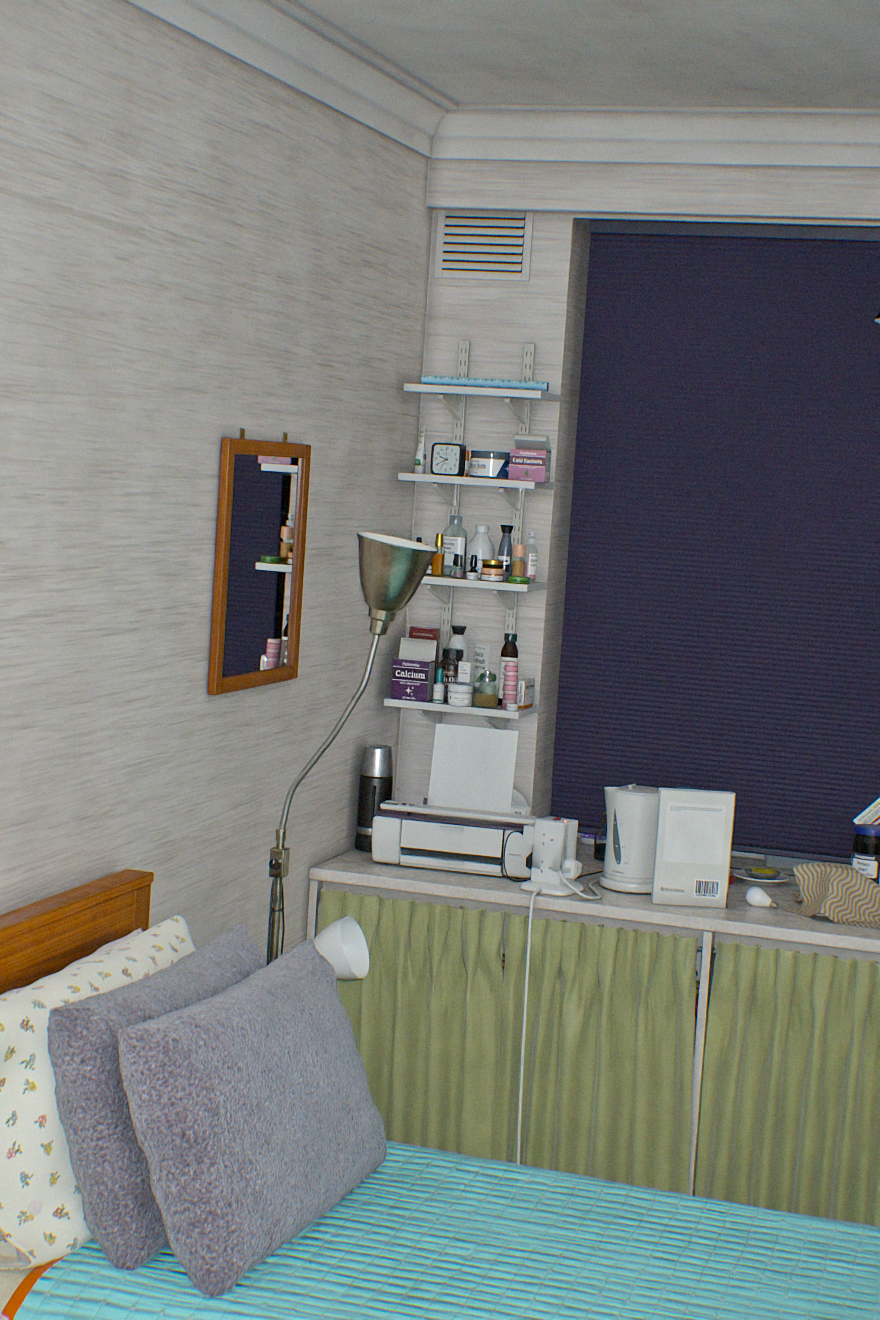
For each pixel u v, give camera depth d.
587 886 4.995
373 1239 3.314
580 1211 3.501
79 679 3.790
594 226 5.341
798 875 4.903
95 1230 3.153
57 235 3.567
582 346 5.550
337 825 5.173
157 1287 3.067
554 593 5.503
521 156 5.292
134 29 3.768
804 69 4.528
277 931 4.273
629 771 5.424
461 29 4.345
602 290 5.360
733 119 5.080
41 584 3.623
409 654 5.391
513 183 5.315
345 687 5.138
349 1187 3.441
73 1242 3.179
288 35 4.342
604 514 5.400
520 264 5.380
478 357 5.436
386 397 5.233
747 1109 4.763
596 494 5.402
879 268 5.150
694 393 5.309
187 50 3.982
